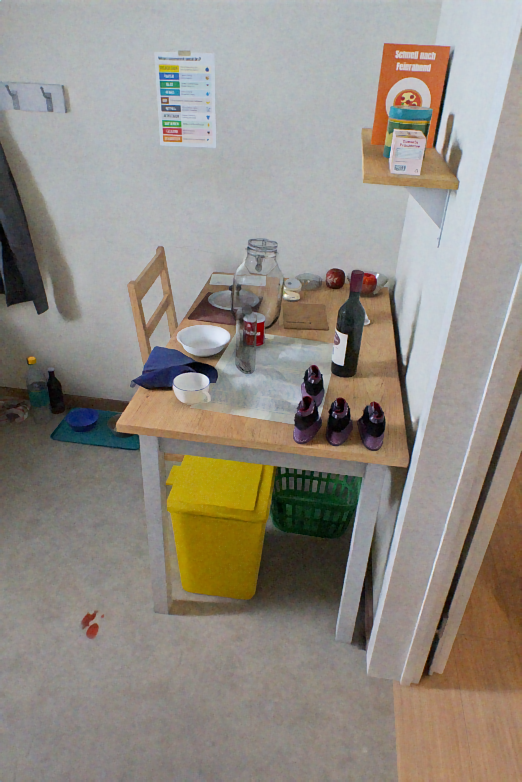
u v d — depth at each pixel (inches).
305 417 51.32
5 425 103.42
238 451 56.53
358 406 58.65
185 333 68.24
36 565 76.65
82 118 82.64
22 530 81.91
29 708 60.46
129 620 70.00
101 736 58.33
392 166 48.19
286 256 88.58
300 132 79.21
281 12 72.38
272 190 83.80
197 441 54.06
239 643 67.91
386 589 57.80
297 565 78.36
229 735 58.90
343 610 65.52
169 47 76.29
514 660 67.39
